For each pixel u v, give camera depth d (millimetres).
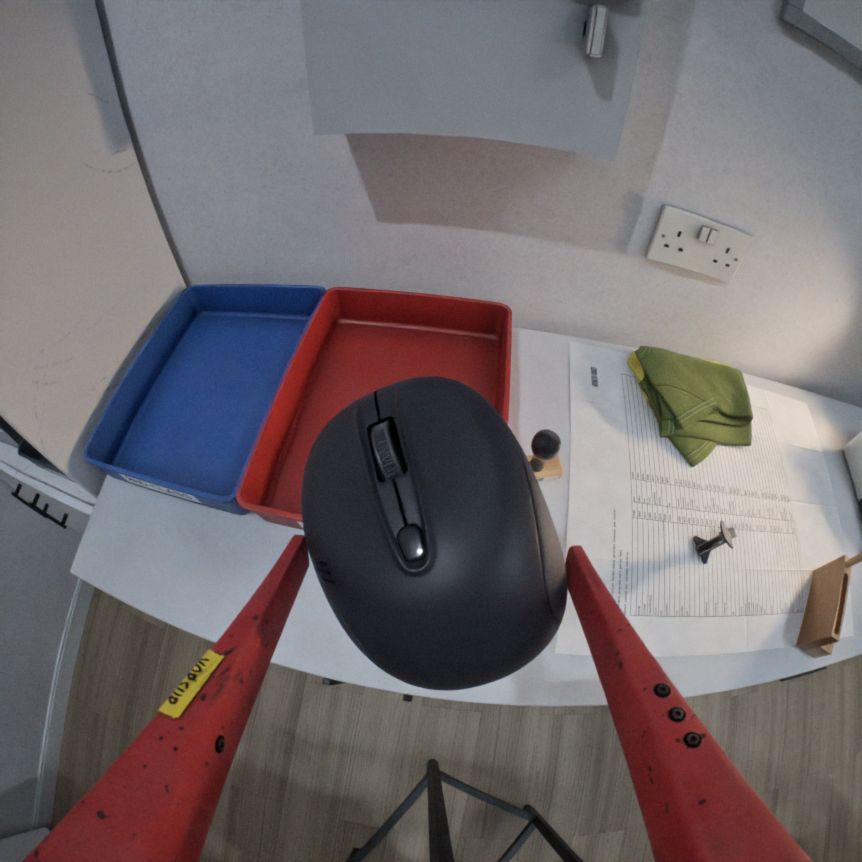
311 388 528
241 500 376
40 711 699
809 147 258
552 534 94
